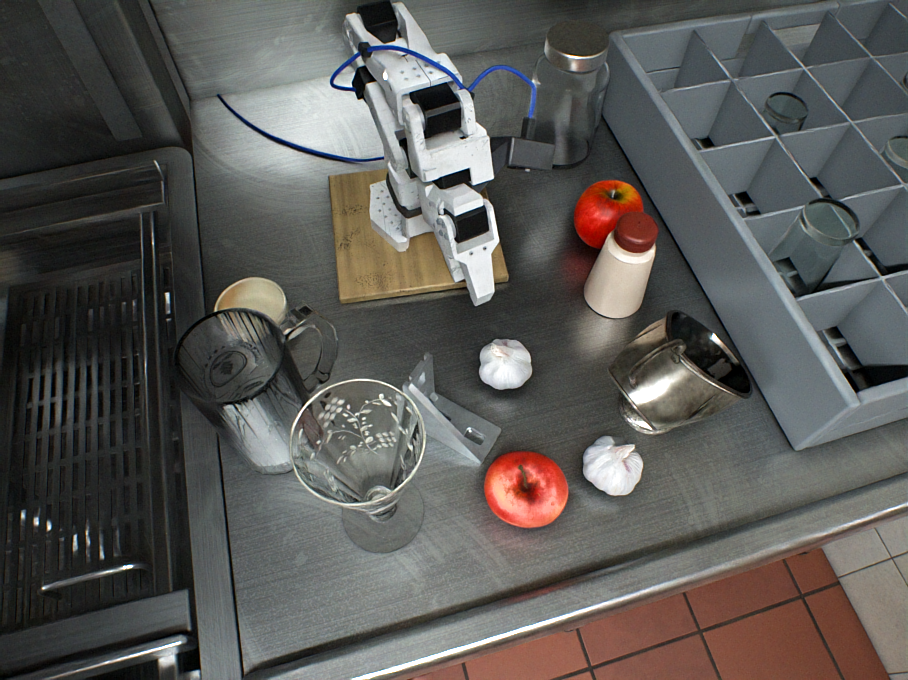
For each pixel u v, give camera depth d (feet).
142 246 2.306
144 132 2.442
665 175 2.251
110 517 2.196
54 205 2.347
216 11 2.365
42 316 2.612
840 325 2.052
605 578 1.635
